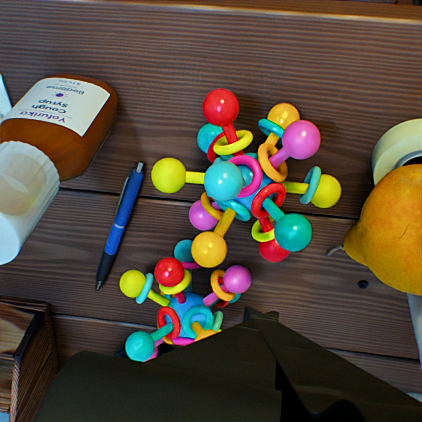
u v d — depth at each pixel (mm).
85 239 427
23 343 444
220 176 258
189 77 329
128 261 435
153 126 354
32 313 469
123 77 336
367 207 299
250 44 311
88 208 407
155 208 397
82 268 448
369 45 302
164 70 329
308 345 89
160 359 70
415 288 291
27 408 465
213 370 69
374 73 311
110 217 409
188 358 73
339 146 343
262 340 88
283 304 439
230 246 409
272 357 80
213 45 315
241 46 313
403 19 293
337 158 349
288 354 82
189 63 324
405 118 325
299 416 63
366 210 299
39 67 340
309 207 376
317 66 313
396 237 280
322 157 350
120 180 385
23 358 439
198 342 81
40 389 491
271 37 307
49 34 326
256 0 312
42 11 317
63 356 528
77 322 492
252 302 443
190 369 68
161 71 330
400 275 287
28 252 446
